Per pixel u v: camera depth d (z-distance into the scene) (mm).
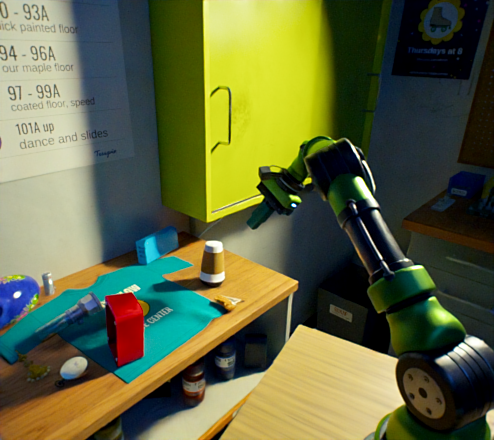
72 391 733
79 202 1061
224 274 1112
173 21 1017
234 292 1031
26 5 854
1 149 890
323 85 1455
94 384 748
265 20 1118
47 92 928
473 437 456
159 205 1263
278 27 1165
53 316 925
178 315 933
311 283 2229
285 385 747
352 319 1993
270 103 1232
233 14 1027
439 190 2114
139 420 1014
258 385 745
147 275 1094
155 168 1213
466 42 1862
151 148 1182
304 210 1949
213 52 1012
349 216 554
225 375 1124
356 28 1513
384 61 2117
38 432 658
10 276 897
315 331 889
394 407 710
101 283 1051
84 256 1117
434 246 1617
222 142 1099
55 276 1070
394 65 2085
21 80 883
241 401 1072
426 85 2018
